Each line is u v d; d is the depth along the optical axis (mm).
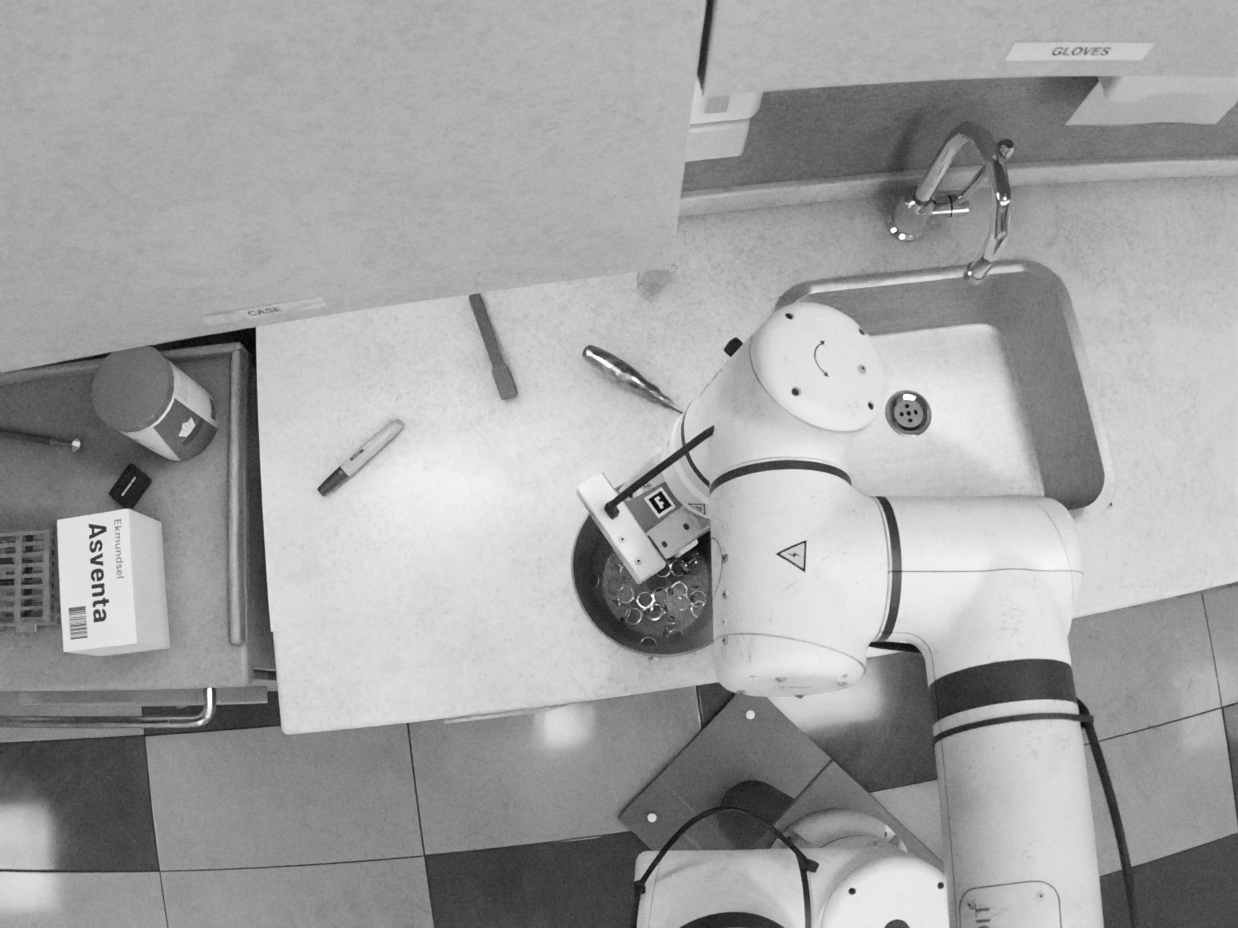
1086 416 1220
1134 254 1270
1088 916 499
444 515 1184
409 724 1987
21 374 1268
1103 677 1995
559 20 389
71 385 1288
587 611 1015
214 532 1235
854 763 1960
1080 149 1221
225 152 441
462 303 1252
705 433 684
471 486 1192
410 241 563
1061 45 436
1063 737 552
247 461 1272
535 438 1207
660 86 446
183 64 371
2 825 1916
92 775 1951
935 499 644
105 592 1115
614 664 1138
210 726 1983
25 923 1859
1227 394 1218
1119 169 1264
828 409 619
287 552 1173
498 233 571
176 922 1872
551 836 1929
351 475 1189
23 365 634
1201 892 1864
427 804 1945
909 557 608
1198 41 434
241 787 1950
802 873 953
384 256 577
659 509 778
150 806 1936
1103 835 1907
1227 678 1986
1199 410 1212
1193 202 1293
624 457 1200
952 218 1282
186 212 486
